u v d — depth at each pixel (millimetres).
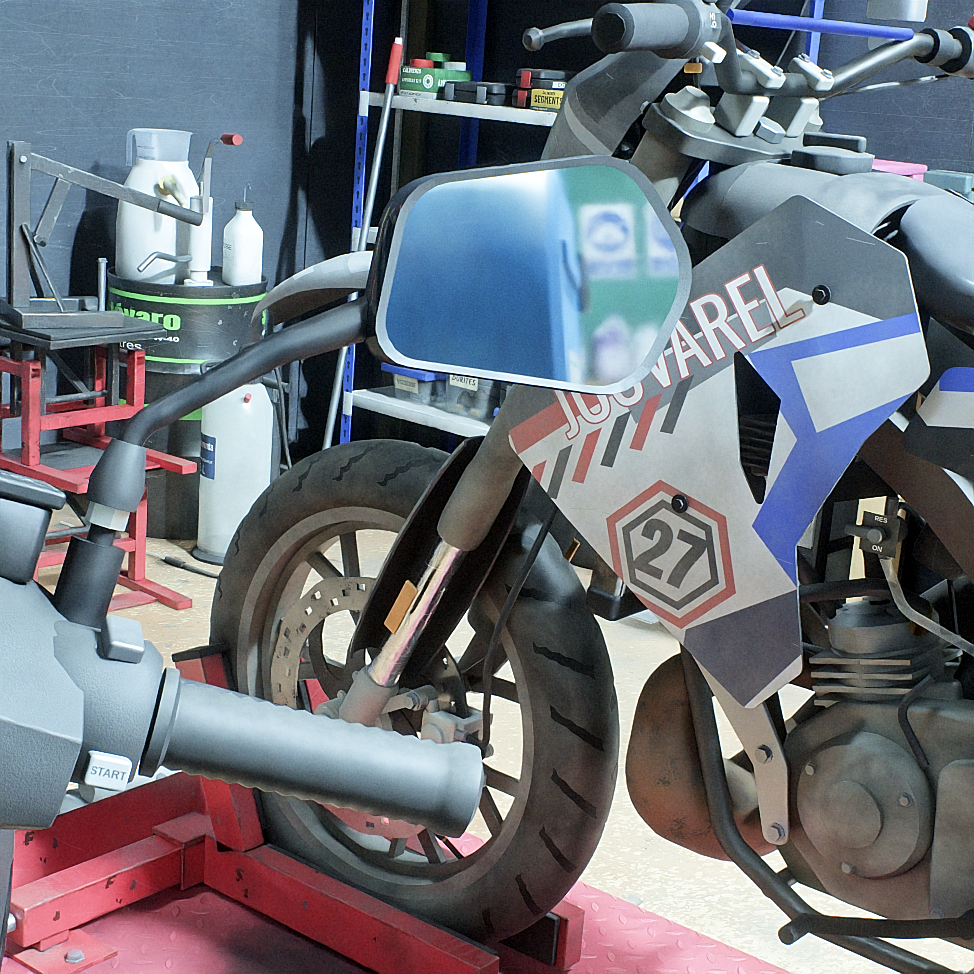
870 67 1665
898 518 1494
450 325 707
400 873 2032
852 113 4105
